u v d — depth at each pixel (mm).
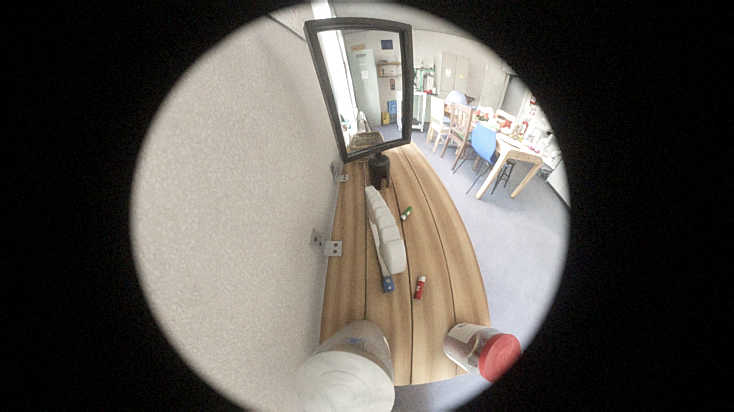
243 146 102
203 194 66
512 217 870
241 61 59
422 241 276
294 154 205
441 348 136
